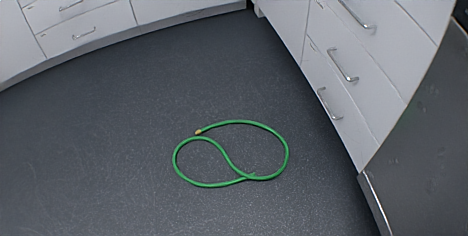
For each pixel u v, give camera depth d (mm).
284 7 1108
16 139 1169
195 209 958
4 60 1191
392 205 671
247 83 1258
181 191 999
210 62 1345
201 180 1020
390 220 687
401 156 604
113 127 1173
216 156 1071
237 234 899
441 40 382
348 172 990
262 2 1340
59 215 946
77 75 1377
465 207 363
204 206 963
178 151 1092
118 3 1248
